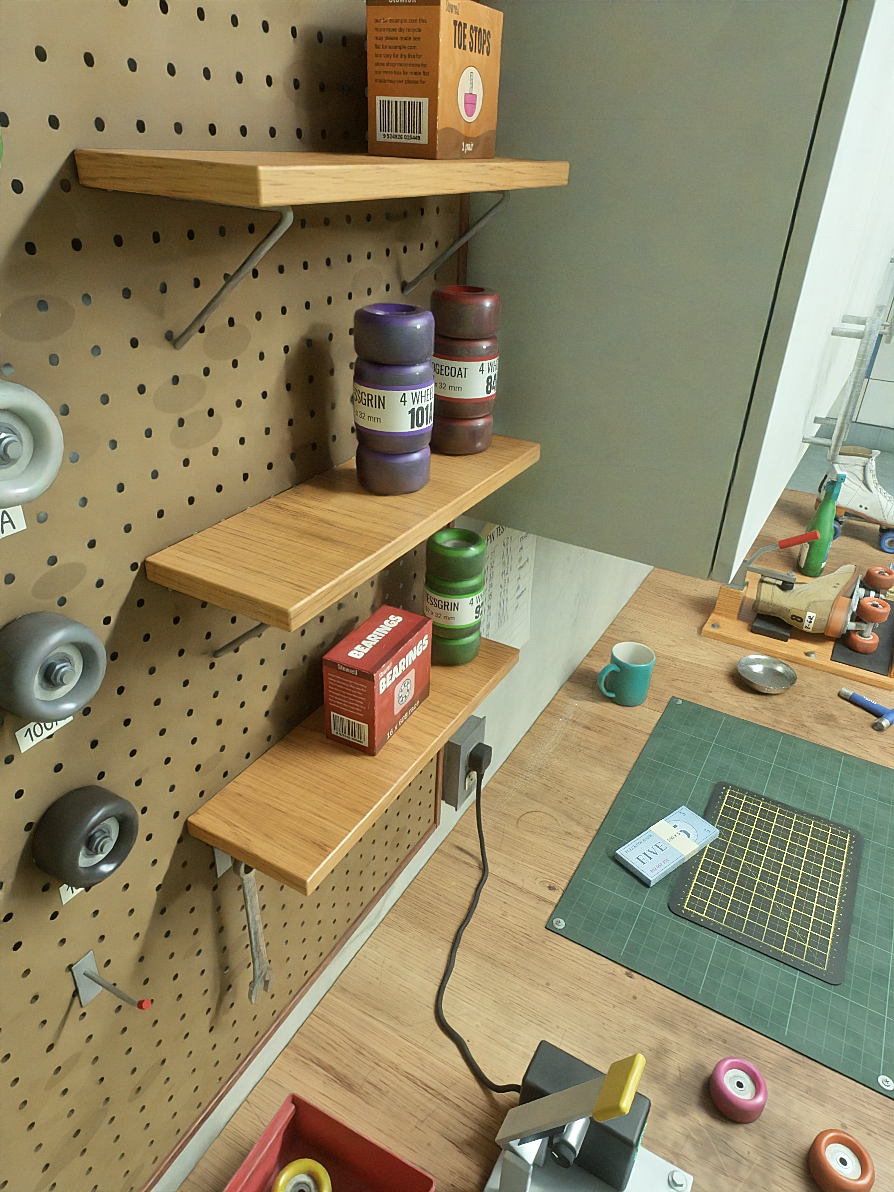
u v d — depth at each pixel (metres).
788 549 2.122
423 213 0.701
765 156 0.605
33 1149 0.570
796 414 0.858
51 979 0.538
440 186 0.472
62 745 0.490
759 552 1.696
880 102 0.719
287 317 0.558
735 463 0.716
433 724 0.721
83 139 0.398
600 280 0.700
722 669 1.622
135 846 0.572
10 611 0.433
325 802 0.632
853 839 1.231
